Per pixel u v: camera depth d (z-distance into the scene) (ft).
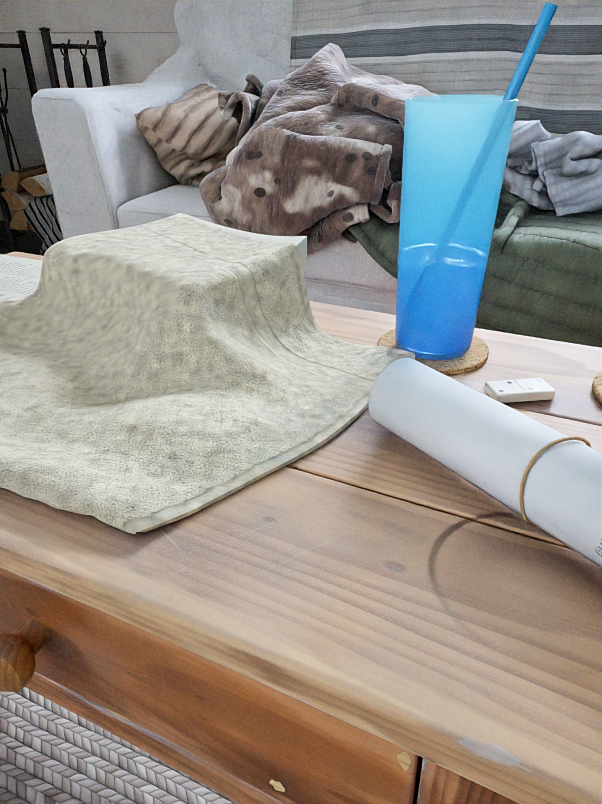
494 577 1.053
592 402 1.576
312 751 1.123
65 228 5.145
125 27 7.688
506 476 1.108
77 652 1.374
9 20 8.324
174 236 2.076
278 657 0.920
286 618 0.979
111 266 1.870
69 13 7.918
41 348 1.857
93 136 4.680
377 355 1.775
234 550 1.113
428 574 1.059
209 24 5.905
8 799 2.306
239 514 1.200
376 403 1.367
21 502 1.240
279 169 4.007
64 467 1.240
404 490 1.263
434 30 5.116
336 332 1.987
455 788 0.988
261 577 1.056
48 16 8.059
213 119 5.038
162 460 1.299
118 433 1.361
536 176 4.178
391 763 1.031
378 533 1.149
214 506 1.222
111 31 7.788
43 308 2.018
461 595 1.018
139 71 7.864
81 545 1.130
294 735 1.127
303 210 4.013
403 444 1.412
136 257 1.859
